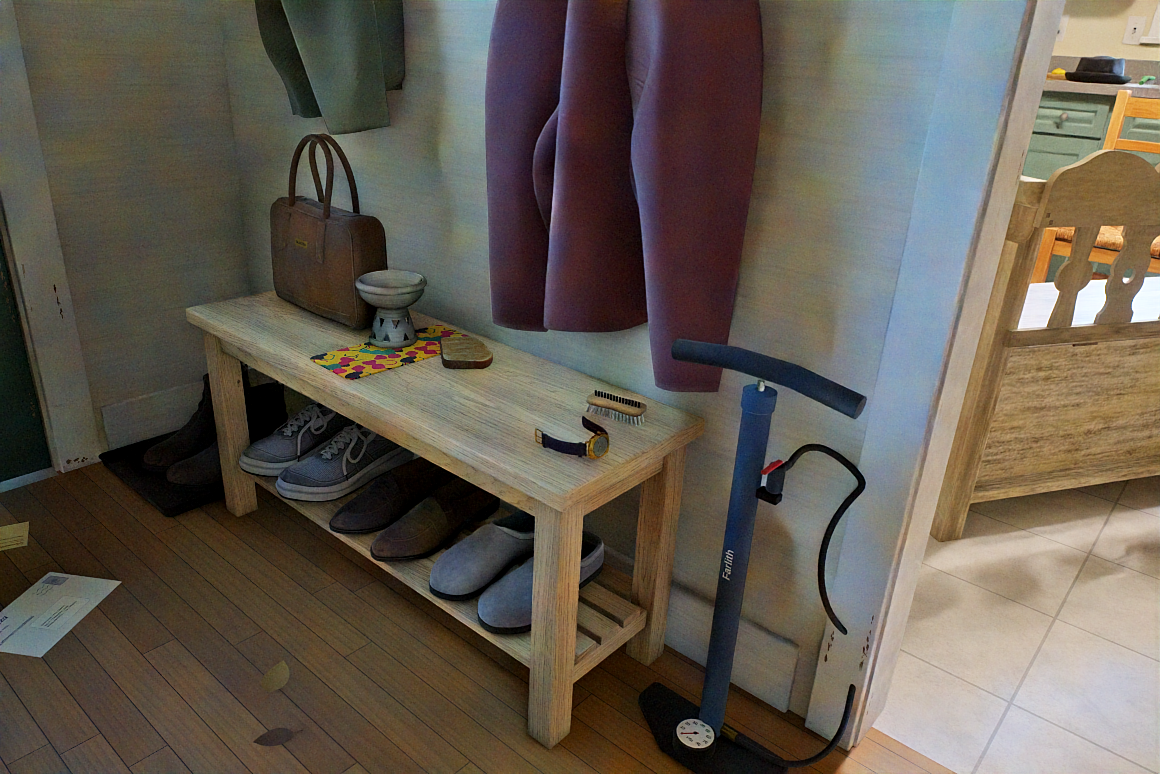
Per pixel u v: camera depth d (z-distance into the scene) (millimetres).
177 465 1852
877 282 1058
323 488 1593
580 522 1120
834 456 1114
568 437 1183
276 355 1429
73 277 1824
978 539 1846
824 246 1092
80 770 1169
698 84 1038
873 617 1174
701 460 1324
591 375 1433
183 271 2006
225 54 1927
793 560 1259
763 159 1116
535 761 1223
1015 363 1771
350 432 1668
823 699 1271
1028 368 1789
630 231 1217
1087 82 3346
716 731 1255
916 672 1439
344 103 1469
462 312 1615
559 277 1201
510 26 1177
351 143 1703
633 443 1176
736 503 1102
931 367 1025
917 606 1611
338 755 1215
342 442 1652
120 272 1896
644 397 1328
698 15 1013
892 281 1045
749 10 1007
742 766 1213
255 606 1513
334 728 1261
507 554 1415
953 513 1803
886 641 1218
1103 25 3735
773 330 1176
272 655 1399
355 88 1460
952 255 973
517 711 1311
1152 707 1389
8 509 1763
